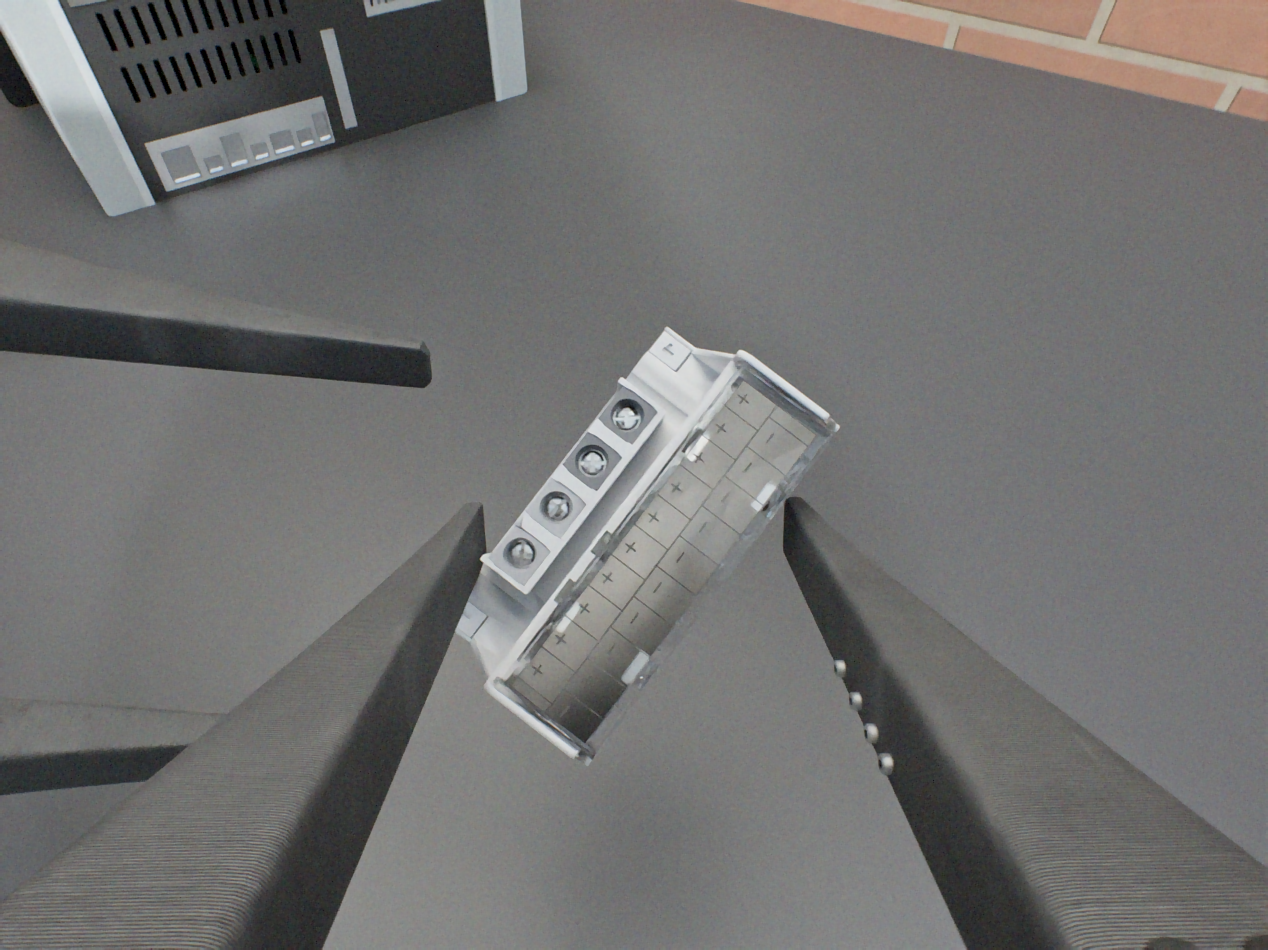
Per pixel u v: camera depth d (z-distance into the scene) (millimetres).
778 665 300
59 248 469
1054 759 83
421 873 250
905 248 486
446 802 265
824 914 245
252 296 442
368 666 105
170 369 402
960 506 352
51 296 180
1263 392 405
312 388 395
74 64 435
